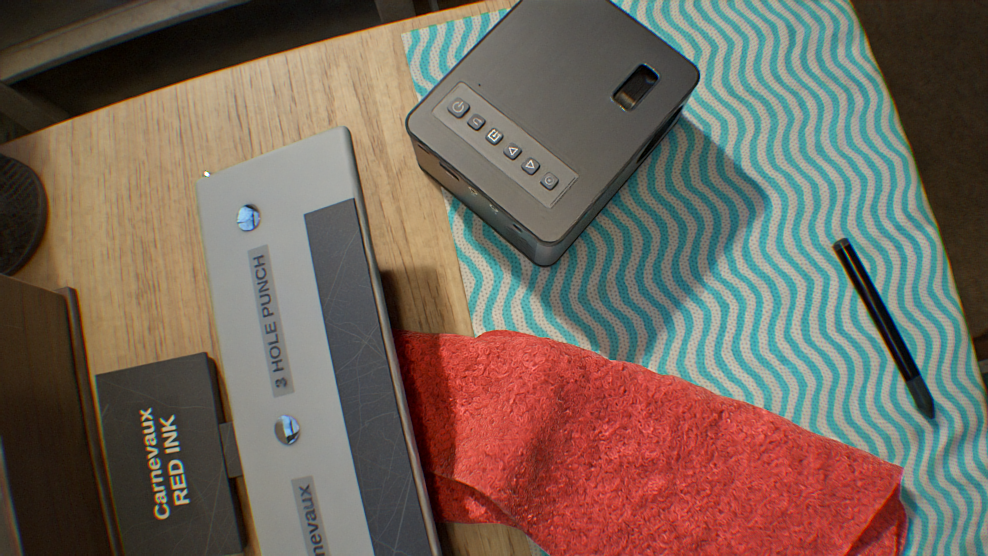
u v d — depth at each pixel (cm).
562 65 39.9
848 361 42.6
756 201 44.4
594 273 43.7
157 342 43.4
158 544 39.6
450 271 43.9
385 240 44.3
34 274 44.2
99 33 54.7
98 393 41.3
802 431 40.3
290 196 38.3
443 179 42.7
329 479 35.9
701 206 44.4
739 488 39.9
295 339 37.3
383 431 35.4
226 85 46.4
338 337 36.5
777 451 40.0
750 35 46.5
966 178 122.0
